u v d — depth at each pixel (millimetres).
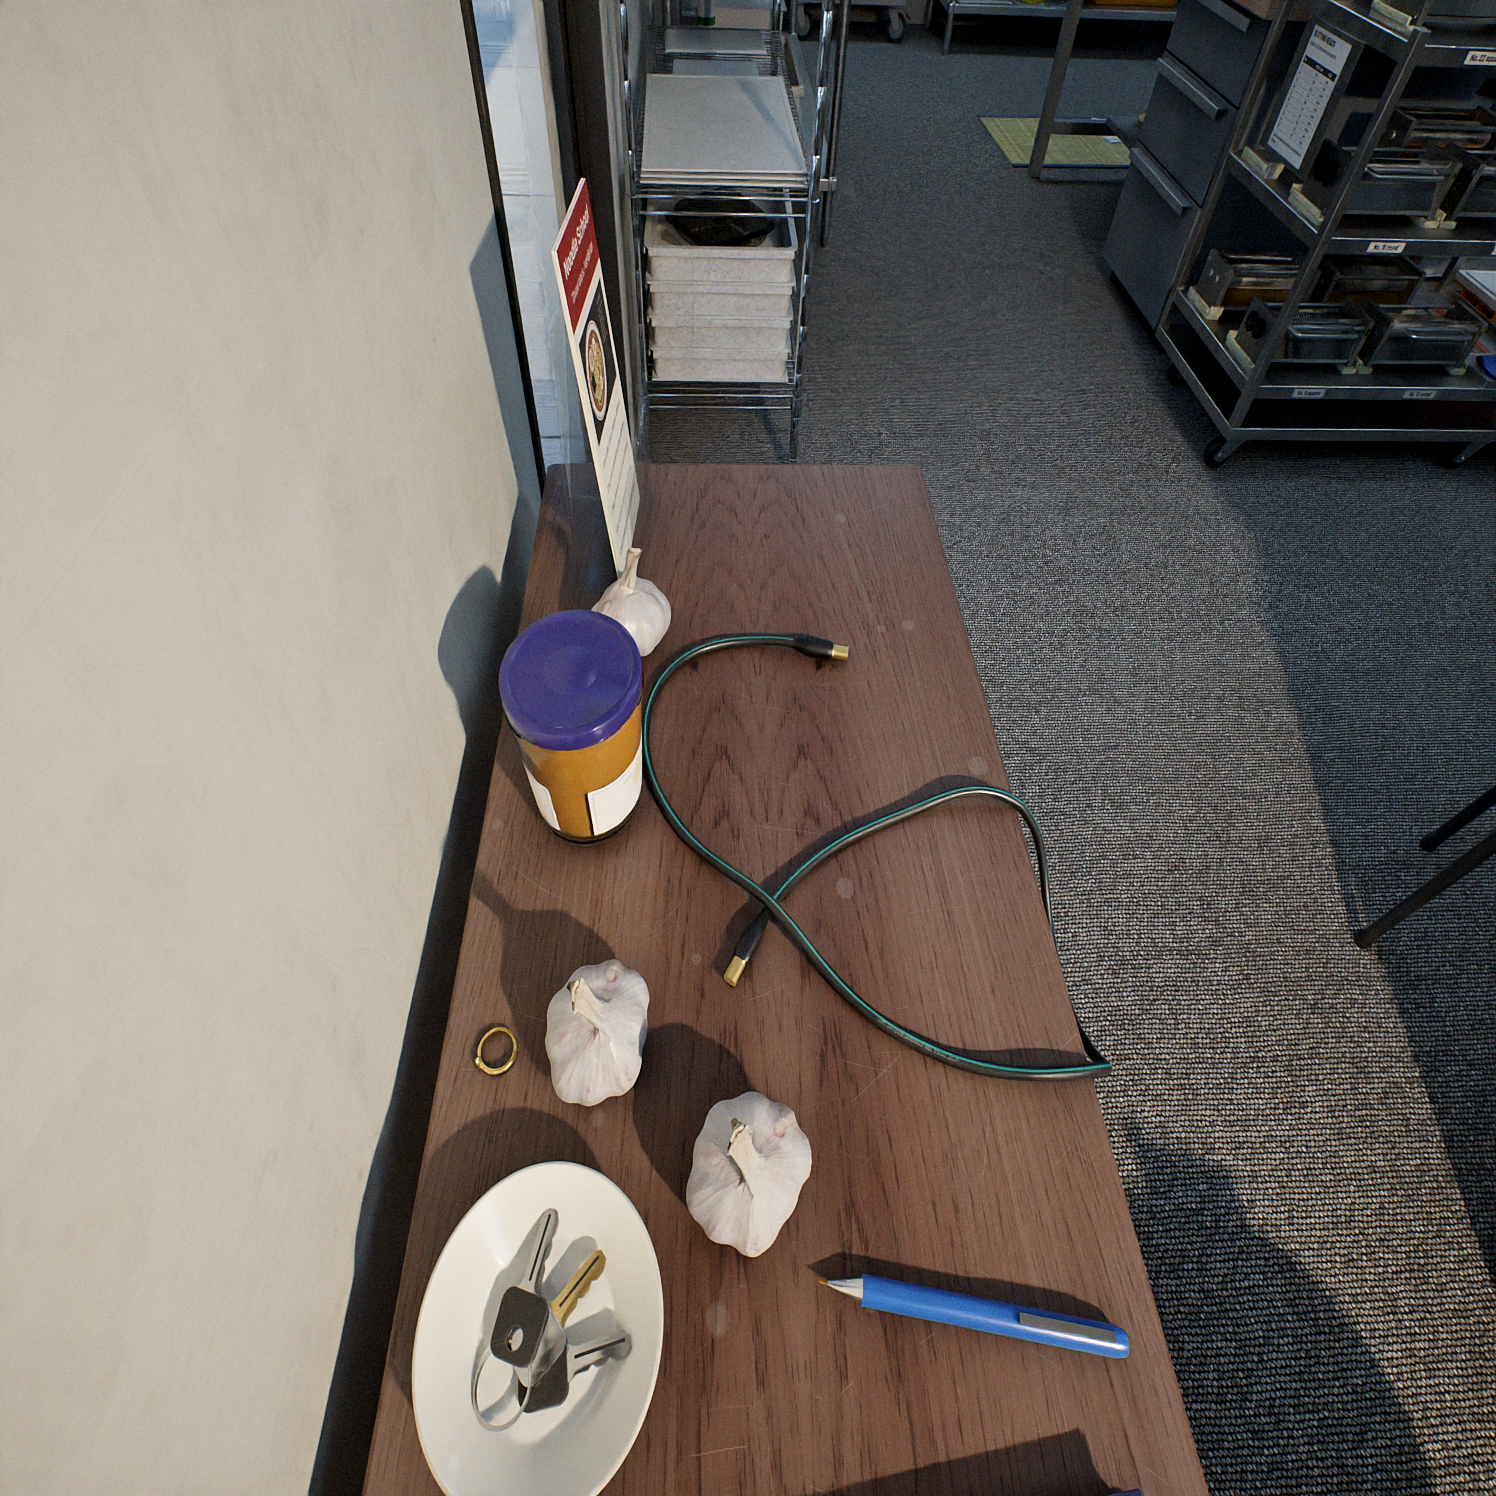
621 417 605
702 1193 339
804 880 469
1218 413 2104
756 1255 341
